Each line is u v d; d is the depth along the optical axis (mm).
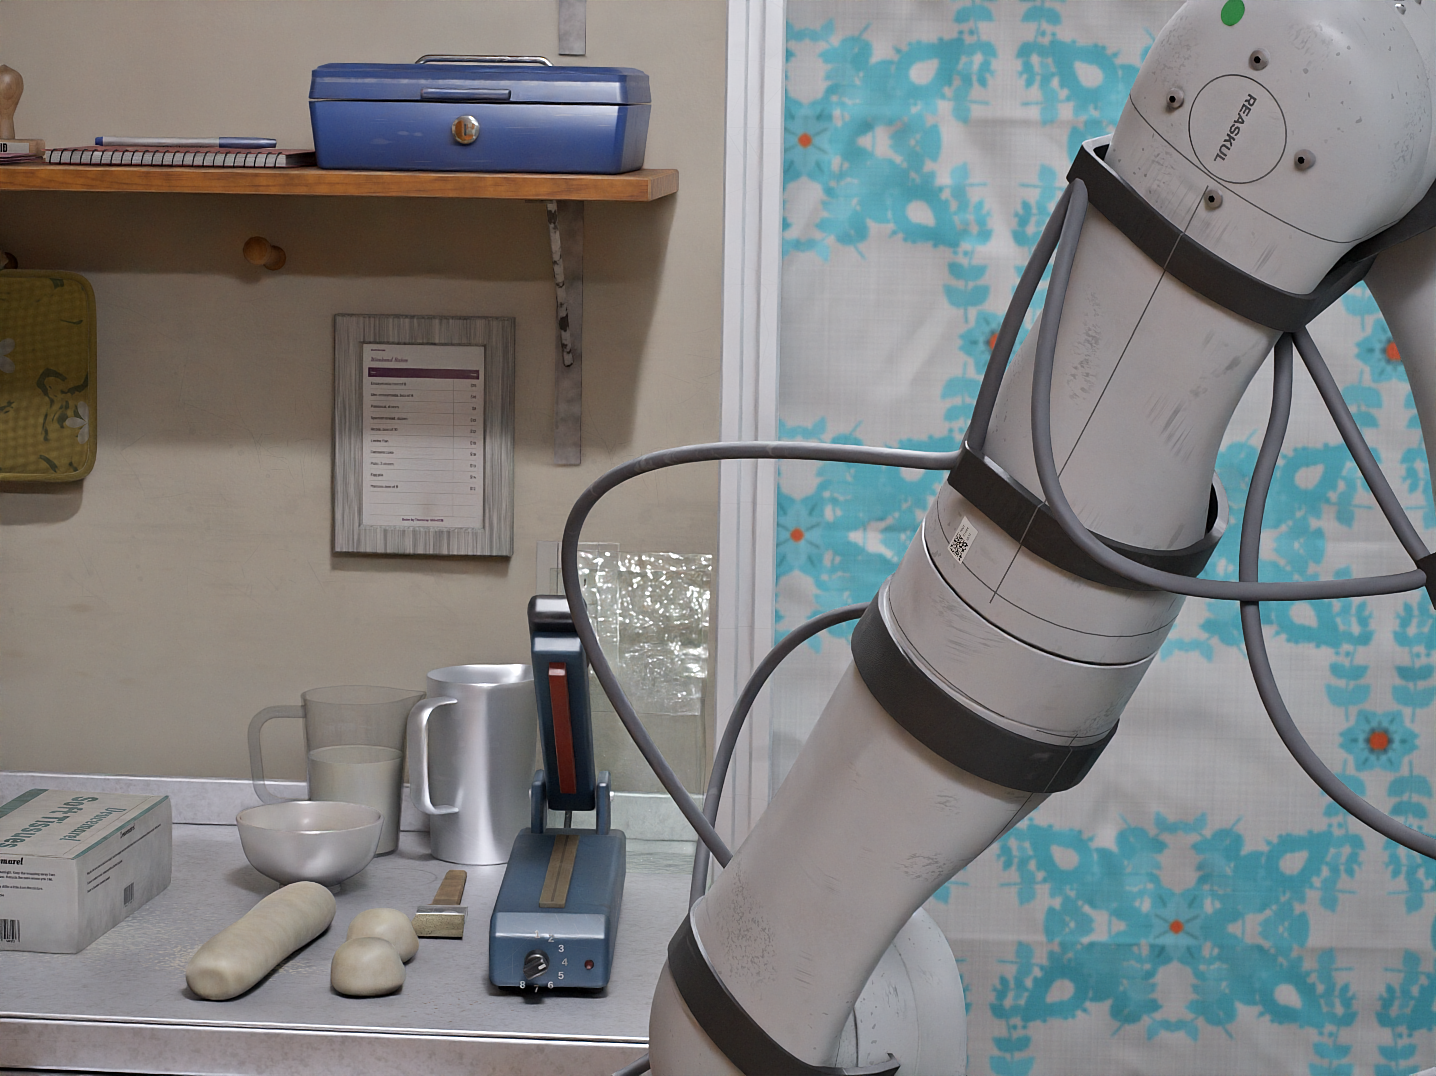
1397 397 1778
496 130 2656
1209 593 1067
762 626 1774
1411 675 1797
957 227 1773
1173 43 1049
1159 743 1806
